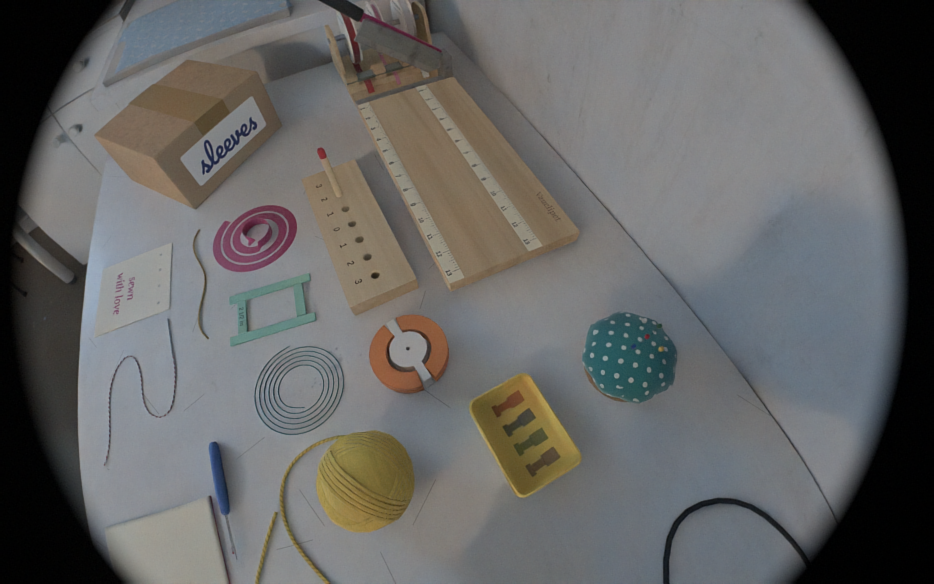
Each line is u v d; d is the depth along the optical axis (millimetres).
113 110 580
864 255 199
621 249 413
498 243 400
